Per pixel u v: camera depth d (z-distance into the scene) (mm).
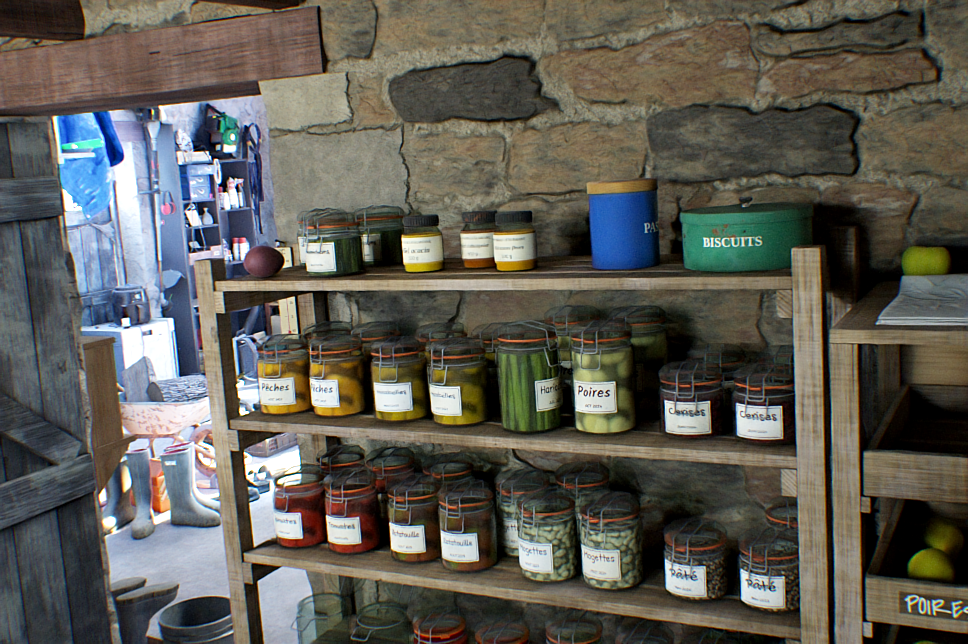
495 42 2073
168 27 2400
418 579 1906
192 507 5709
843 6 1783
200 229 9915
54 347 3020
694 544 1784
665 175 1961
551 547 1817
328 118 2252
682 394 1707
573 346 1765
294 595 4703
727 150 1892
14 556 2900
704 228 1641
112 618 3285
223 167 10275
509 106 2062
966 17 1699
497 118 2087
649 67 1935
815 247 1507
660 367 1875
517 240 1805
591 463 2116
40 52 2580
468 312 2192
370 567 1962
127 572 5114
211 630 3813
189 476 5711
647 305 1924
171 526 5739
